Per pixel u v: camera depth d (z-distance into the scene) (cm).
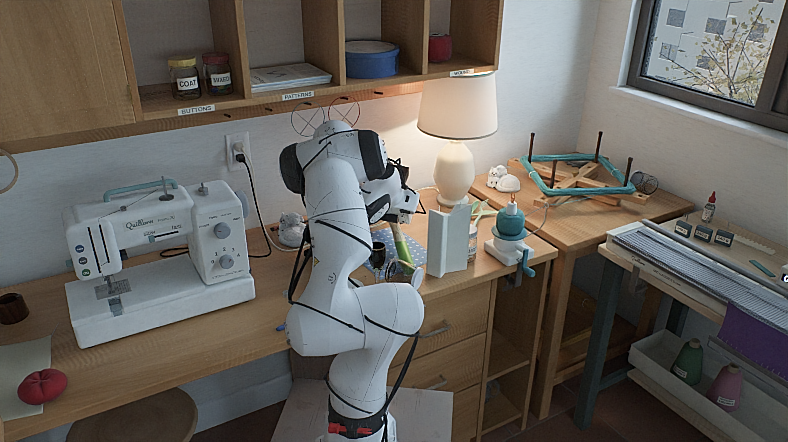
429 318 166.3
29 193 154.9
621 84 230.4
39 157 152.7
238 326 145.6
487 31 181.6
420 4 163.8
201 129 170.7
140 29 151.7
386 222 193.8
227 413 215.6
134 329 140.4
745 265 175.4
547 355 206.4
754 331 144.1
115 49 127.1
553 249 180.1
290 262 171.6
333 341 104.4
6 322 144.4
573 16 224.1
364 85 162.8
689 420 195.0
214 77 146.8
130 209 134.1
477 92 180.3
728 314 149.8
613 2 222.5
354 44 173.5
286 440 127.8
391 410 135.7
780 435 188.5
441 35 182.8
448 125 183.4
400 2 172.3
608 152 240.5
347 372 112.5
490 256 176.0
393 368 167.3
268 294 157.5
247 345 139.4
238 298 151.4
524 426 215.1
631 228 181.7
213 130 172.6
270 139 182.6
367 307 106.5
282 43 171.6
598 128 242.2
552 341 202.7
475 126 183.7
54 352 136.3
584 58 235.8
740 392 193.5
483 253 177.5
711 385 198.4
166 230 138.3
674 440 212.2
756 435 179.7
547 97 234.3
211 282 146.7
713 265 164.1
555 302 196.4
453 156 195.6
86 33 123.0
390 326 107.4
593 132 244.9
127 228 133.5
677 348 220.9
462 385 186.5
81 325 133.9
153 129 162.3
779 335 139.2
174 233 139.5
